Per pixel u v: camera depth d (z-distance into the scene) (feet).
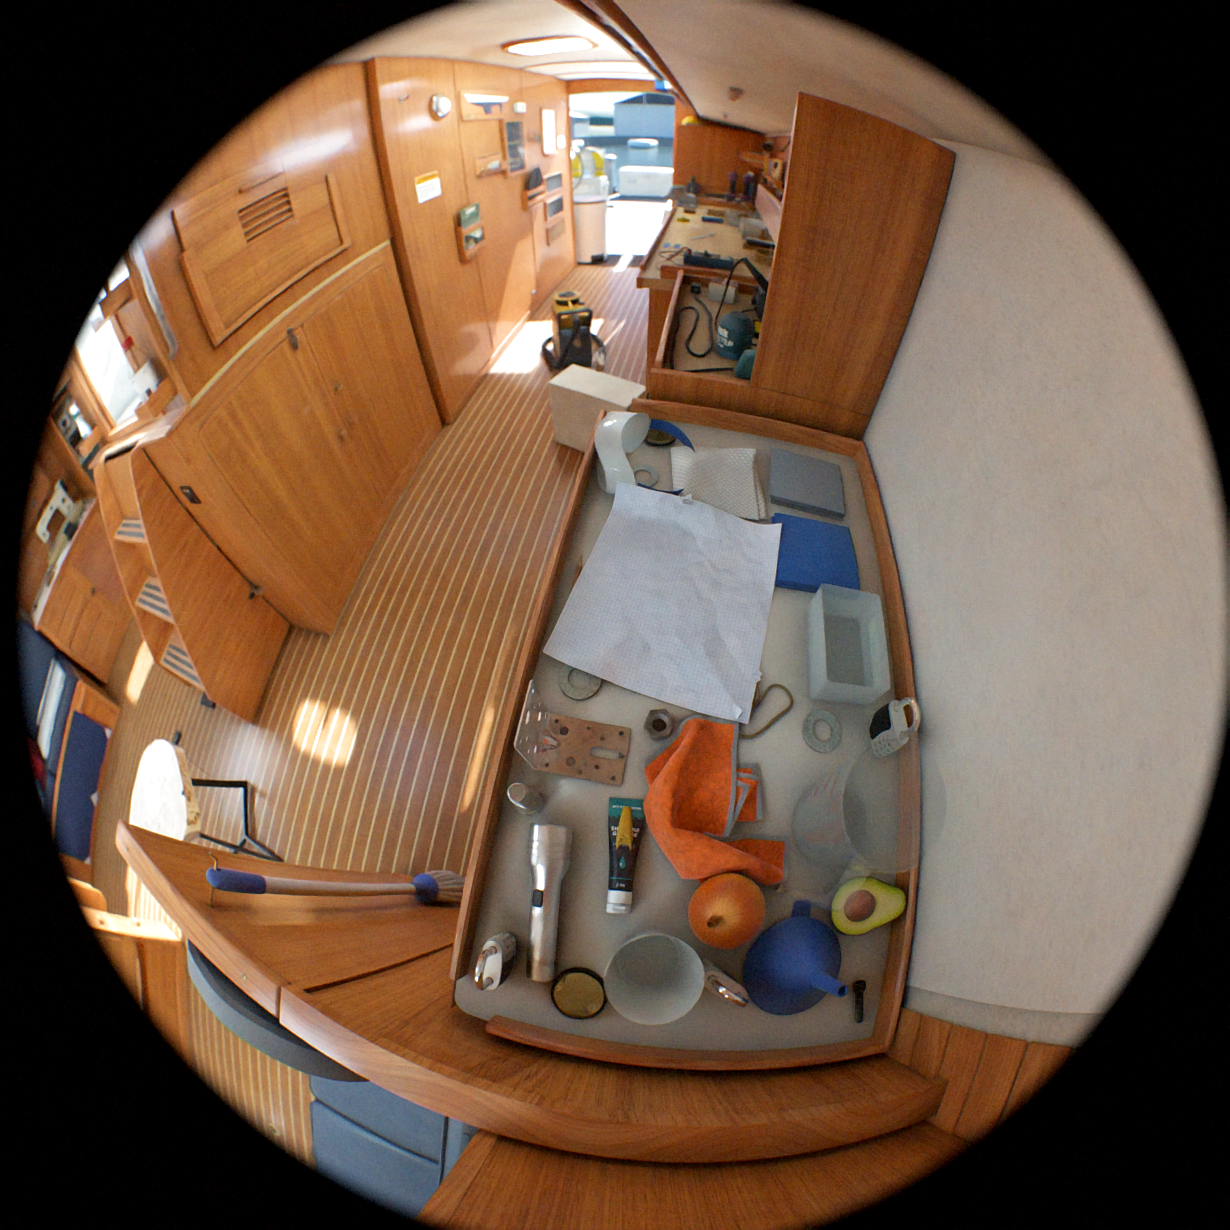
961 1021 0.661
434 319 5.447
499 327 7.664
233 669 3.876
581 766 1.547
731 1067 0.919
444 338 5.896
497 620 5.041
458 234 5.069
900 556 1.851
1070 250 0.440
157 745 2.440
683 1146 0.555
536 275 8.630
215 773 3.873
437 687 4.630
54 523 2.869
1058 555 0.803
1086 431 0.631
